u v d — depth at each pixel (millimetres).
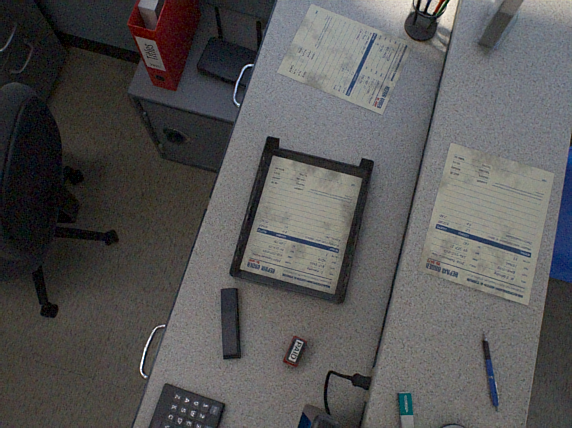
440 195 1126
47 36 2201
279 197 1297
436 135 1163
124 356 2072
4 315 2110
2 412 2015
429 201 1124
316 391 1185
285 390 1185
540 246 1100
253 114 1359
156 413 1160
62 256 2173
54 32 2347
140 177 2265
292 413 1172
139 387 2043
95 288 2140
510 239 1103
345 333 1218
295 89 1378
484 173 1140
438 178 1137
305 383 1189
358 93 1376
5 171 1262
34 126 1388
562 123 1173
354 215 1287
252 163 1324
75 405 2024
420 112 1364
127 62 2407
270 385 1187
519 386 1028
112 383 2046
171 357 1201
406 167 1325
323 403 1178
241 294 1239
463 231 1106
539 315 1063
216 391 1183
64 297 2130
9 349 2076
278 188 1302
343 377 1143
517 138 1163
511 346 1047
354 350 1208
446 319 1060
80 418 2012
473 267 1086
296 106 1366
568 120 1175
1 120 1276
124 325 2103
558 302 2141
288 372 1195
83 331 2096
